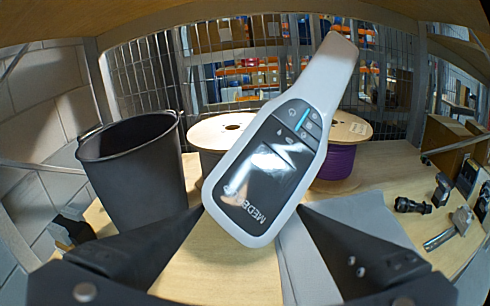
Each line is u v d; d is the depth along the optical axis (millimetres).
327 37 149
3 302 278
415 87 501
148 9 586
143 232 83
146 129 626
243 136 140
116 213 440
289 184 124
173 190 476
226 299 333
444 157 384
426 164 429
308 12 535
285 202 121
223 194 130
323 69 137
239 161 133
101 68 782
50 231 379
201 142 580
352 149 494
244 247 440
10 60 394
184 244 481
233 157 135
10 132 432
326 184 543
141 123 619
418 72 450
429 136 506
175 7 622
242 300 324
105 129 571
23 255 362
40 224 531
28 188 500
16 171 455
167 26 662
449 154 343
